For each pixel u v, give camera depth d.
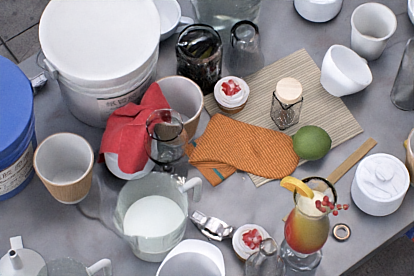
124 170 1.745
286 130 1.877
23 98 1.669
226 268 1.753
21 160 1.721
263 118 1.888
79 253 1.761
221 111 1.893
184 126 1.768
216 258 1.583
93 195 1.813
